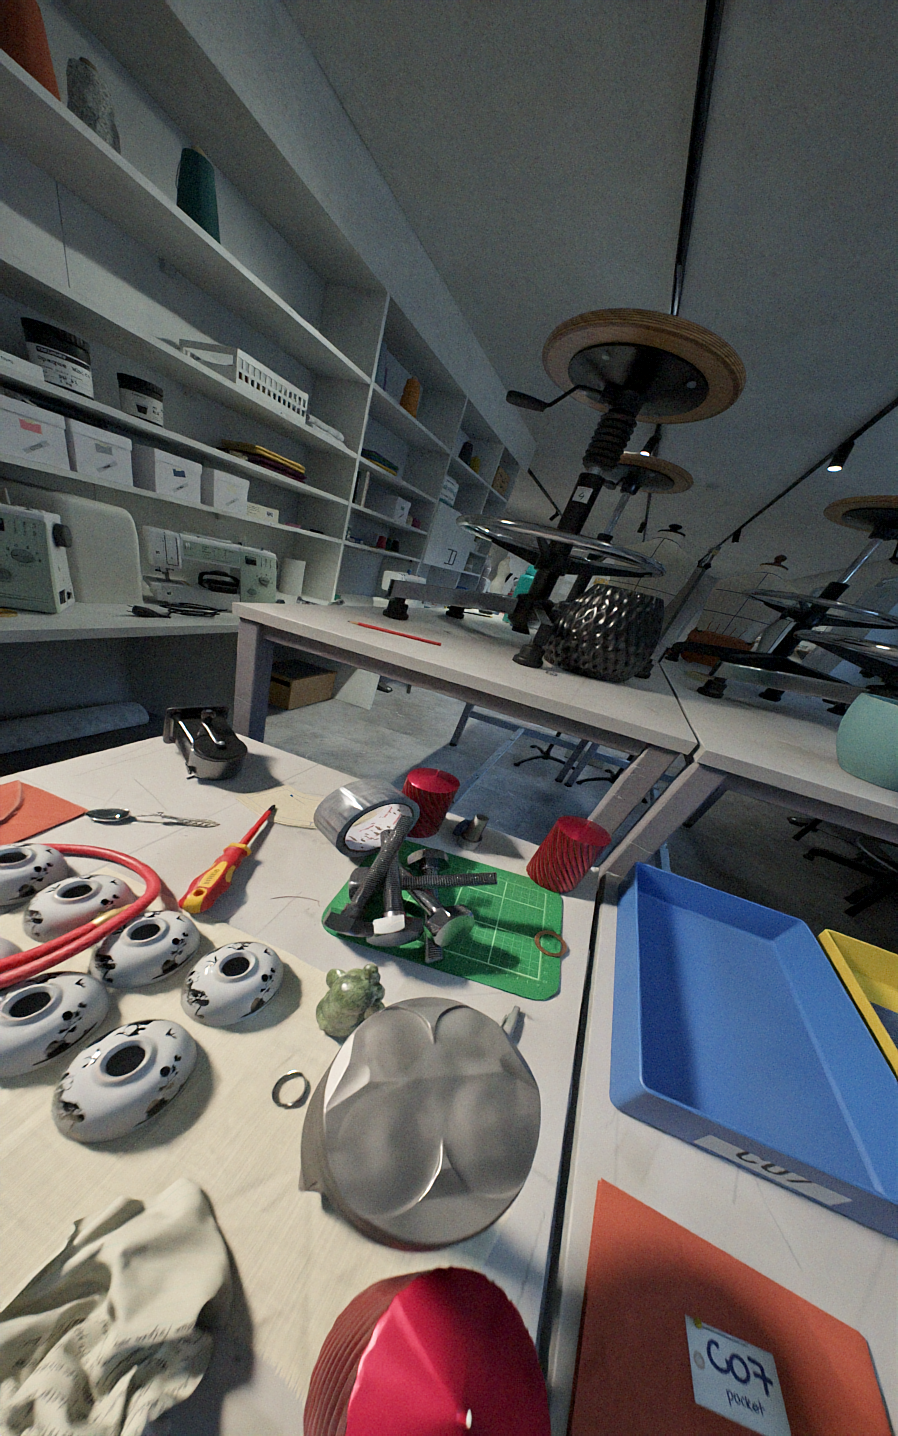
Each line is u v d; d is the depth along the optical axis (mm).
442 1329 151
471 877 421
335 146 1278
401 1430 132
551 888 517
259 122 1106
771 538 4881
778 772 480
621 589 701
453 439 2614
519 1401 142
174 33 943
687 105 1033
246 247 1447
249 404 1524
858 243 1262
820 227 1243
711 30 887
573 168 1254
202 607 1489
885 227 1198
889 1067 359
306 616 675
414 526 2834
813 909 1745
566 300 1820
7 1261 193
